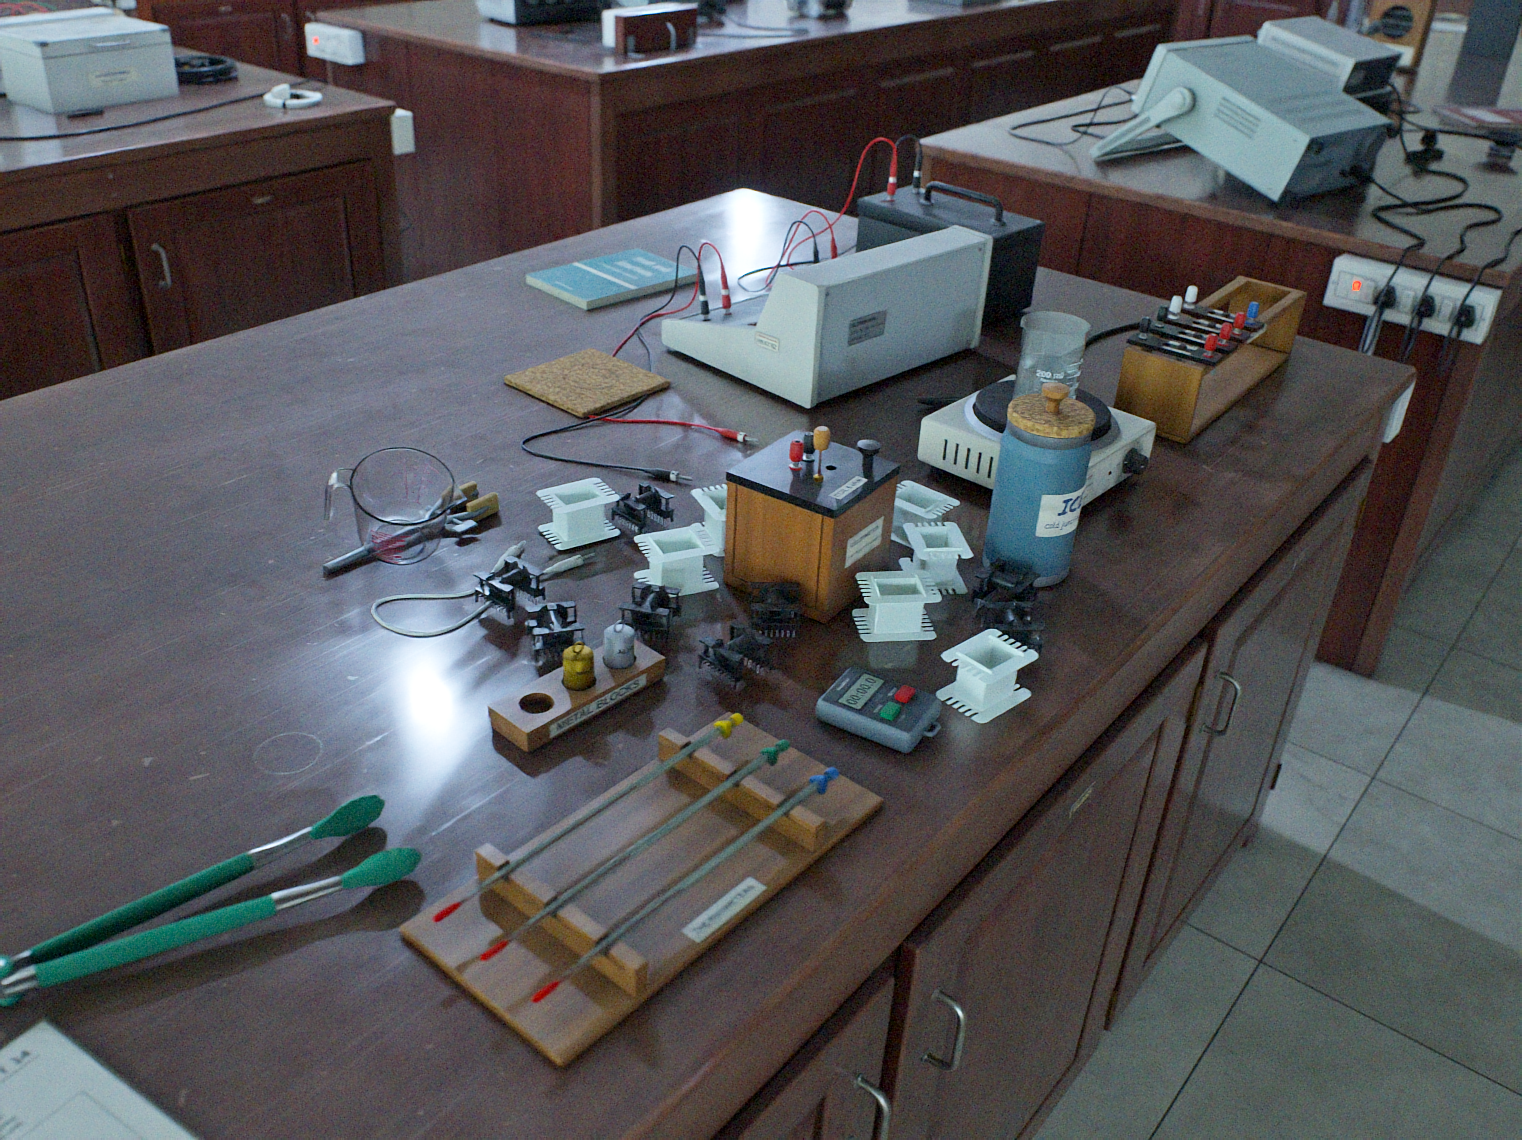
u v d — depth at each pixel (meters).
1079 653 1.199
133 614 1.178
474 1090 0.770
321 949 0.856
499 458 1.481
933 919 1.074
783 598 1.211
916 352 1.744
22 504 1.340
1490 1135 1.808
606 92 3.508
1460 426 2.490
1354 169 2.700
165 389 1.599
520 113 3.710
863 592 1.272
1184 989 2.014
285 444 1.486
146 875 0.904
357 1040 0.796
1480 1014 1.994
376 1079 0.773
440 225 4.122
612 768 1.028
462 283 1.978
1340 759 2.525
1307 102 2.646
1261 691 1.808
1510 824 2.382
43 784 0.978
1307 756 2.529
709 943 0.870
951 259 1.716
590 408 1.587
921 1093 1.193
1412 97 3.763
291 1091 0.763
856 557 1.228
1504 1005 2.012
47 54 2.737
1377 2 4.136
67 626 1.157
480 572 1.197
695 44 3.882
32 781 0.981
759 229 2.290
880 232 1.983
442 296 1.925
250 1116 0.747
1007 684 1.124
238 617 1.182
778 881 0.920
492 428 1.547
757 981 0.852
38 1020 0.795
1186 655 1.427
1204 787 1.729
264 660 1.128
